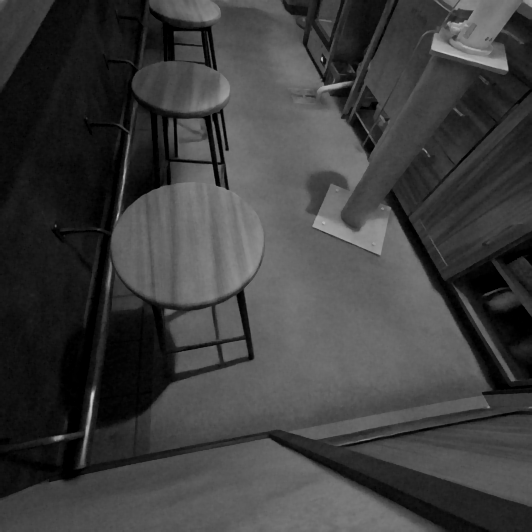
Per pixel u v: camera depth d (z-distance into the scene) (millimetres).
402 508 232
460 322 1252
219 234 558
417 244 1477
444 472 463
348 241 1414
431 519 203
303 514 251
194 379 999
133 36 2329
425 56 1301
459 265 1182
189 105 790
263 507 284
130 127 1327
